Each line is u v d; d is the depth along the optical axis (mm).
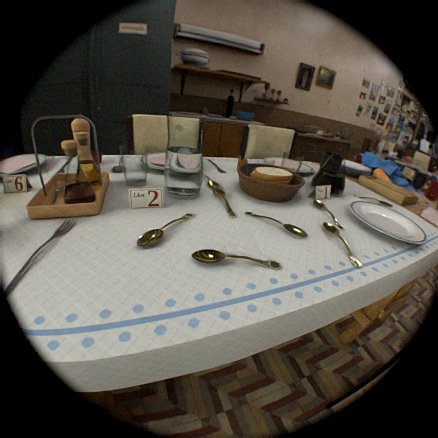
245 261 350
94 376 197
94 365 186
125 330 218
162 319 238
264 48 2051
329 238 451
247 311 264
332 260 381
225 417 654
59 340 190
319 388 766
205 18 1728
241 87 2199
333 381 792
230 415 662
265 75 2214
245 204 550
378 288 372
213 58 1957
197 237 392
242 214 498
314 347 942
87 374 191
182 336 223
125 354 195
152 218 431
